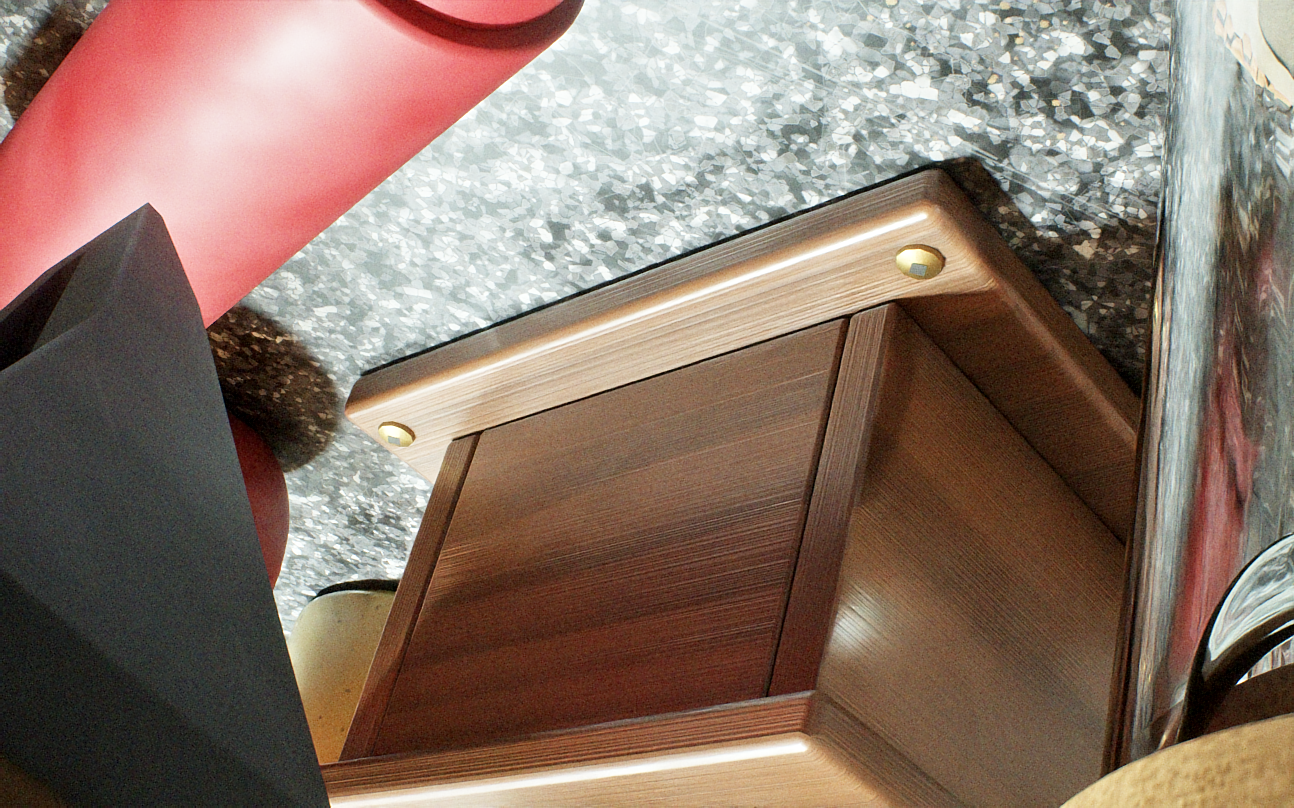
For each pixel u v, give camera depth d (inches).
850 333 13.40
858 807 11.45
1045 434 14.21
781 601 12.23
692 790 11.84
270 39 10.11
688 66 12.52
